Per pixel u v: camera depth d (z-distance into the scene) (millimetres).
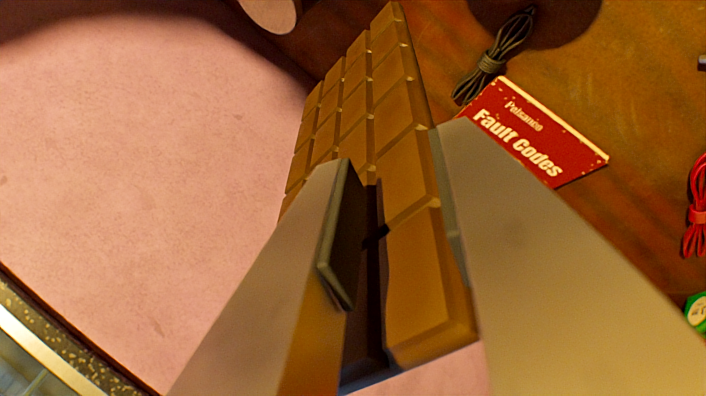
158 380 460
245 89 592
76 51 527
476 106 443
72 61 522
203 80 575
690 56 266
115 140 516
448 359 584
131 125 527
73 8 540
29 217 459
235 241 532
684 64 274
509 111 419
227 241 529
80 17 540
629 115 339
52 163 483
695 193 330
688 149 321
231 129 570
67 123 501
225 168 553
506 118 429
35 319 414
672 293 469
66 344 418
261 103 594
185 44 580
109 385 421
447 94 468
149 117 537
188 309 492
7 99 483
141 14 570
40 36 516
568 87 360
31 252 451
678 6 247
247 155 567
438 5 383
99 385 418
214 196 538
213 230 527
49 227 464
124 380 431
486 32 373
